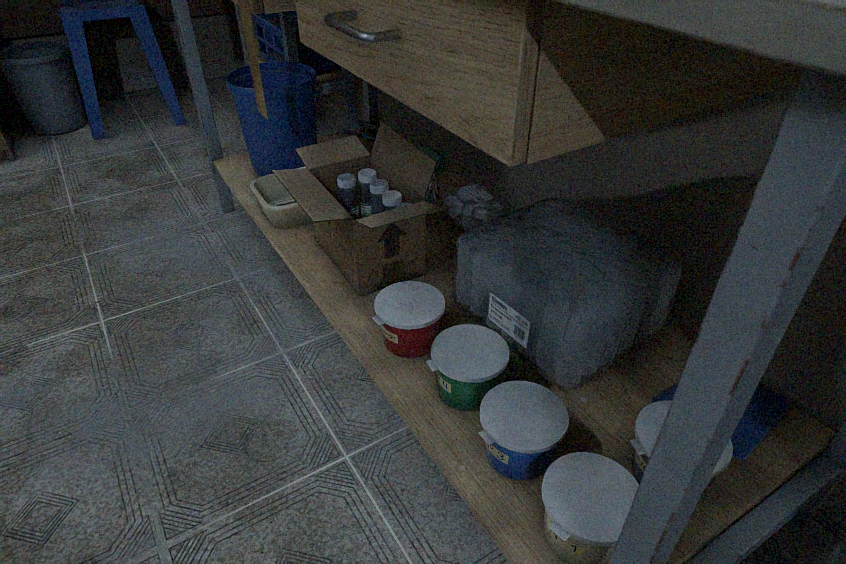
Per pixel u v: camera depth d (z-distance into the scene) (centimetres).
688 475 41.7
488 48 45.5
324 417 115.0
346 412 116.0
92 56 254.3
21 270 155.0
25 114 224.3
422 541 94.4
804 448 87.5
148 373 124.6
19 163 207.5
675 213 107.4
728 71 57.6
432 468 105.6
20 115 244.8
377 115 189.7
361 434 111.7
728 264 33.4
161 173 201.2
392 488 102.3
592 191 123.8
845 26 22.3
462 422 91.4
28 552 92.9
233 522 97.1
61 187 192.8
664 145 104.7
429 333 100.2
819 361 92.8
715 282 104.8
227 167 164.4
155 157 211.6
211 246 164.3
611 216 121.4
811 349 93.3
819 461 87.8
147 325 137.1
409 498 100.7
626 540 51.0
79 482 103.2
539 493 81.4
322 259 127.6
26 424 113.6
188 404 117.7
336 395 119.6
